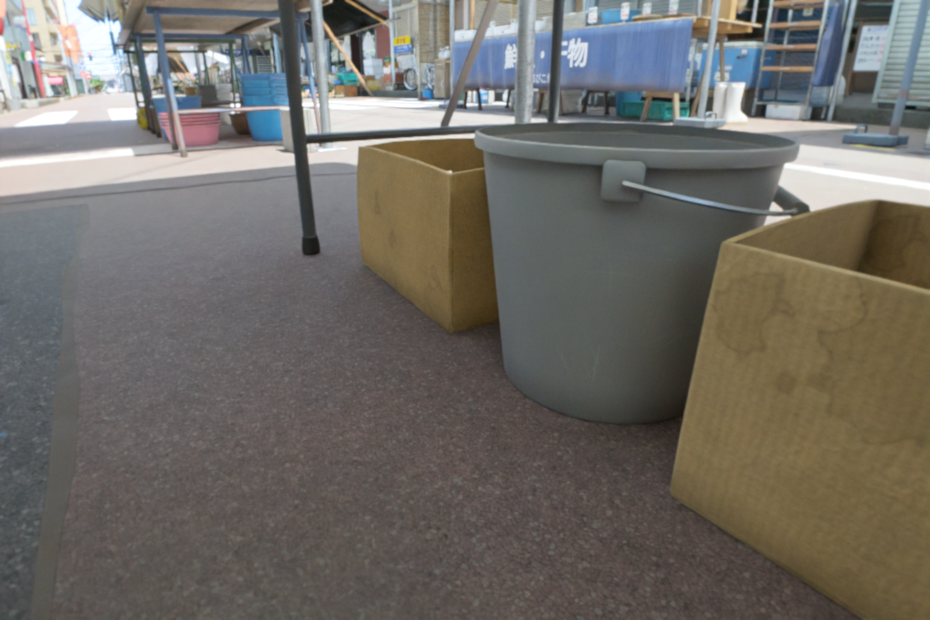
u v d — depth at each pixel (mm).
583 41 4670
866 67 6562
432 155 899
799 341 288
